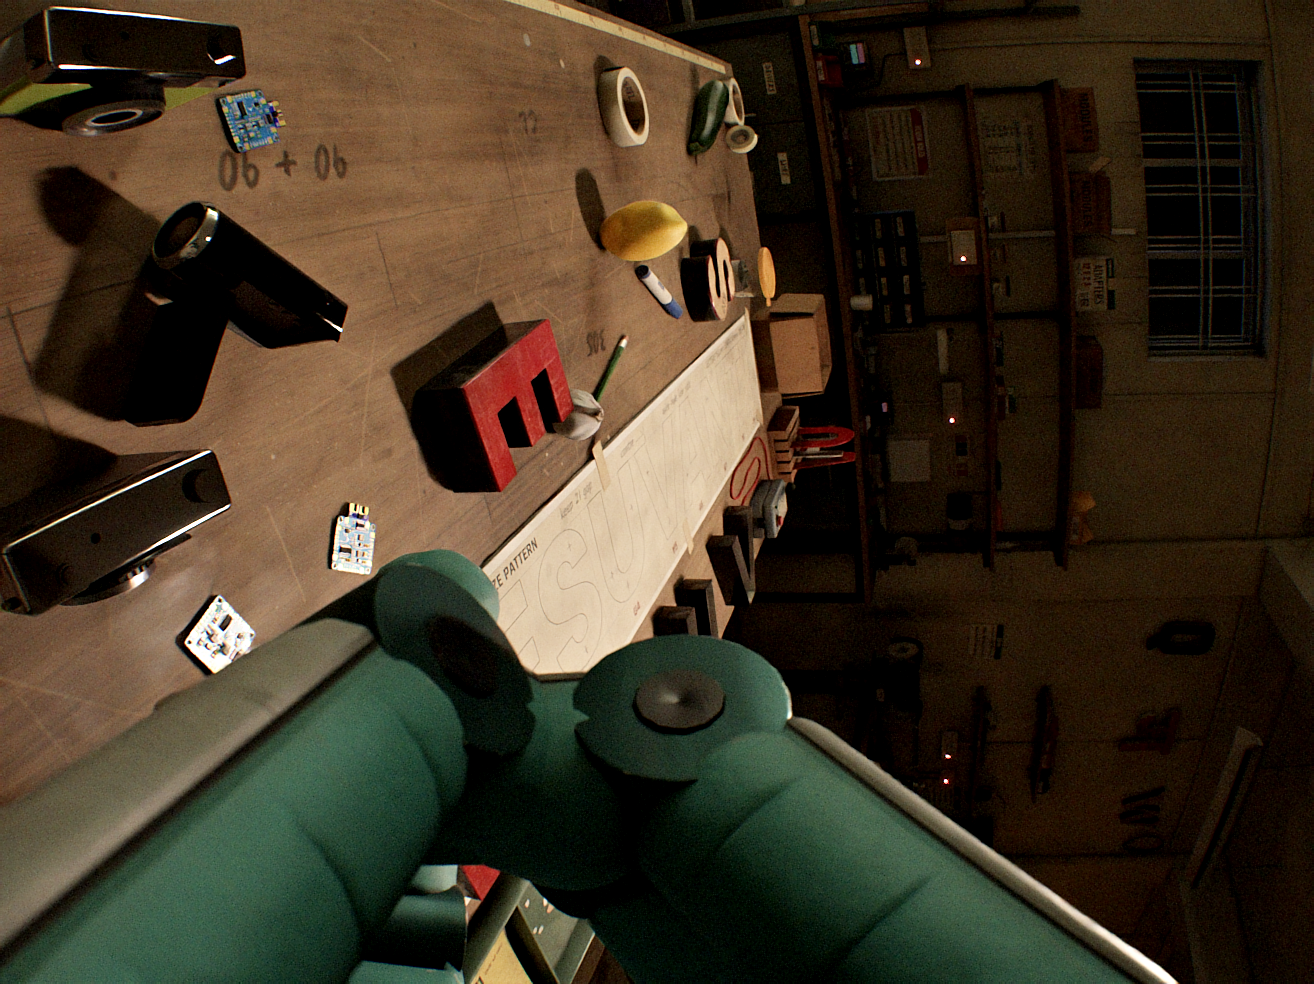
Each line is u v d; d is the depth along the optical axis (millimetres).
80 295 309
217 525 390
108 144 314
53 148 286
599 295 871
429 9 555
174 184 355
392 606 57
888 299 3119
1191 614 3584
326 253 469
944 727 4291
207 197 377
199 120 365
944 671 4128
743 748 62
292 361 444
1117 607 3688
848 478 3134
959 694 4167
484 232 647
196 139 365
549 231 759
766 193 2749
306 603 450
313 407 461
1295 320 2861
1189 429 3219
